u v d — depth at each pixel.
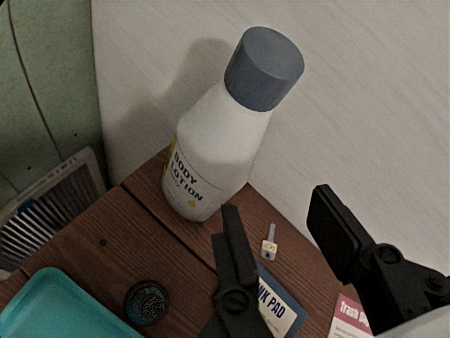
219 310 0.082
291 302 0.329
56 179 0.572
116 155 0.693
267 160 0.340
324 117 0.250
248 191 0.389
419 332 0.068
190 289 0.302
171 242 0.315
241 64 0.136
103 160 0.763
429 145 0.206
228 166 0.205
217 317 0.085
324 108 0.243
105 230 0.289
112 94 0.478
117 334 0.248
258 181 0.383
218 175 0.215
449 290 0.090
